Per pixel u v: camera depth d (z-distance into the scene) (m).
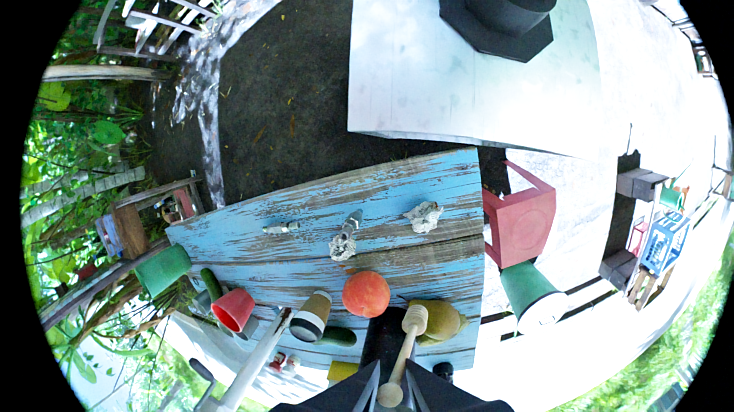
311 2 0.738
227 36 0.831
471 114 0.250
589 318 1.074
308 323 0.285
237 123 1.030
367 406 0.059
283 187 1.121
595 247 0.938
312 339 0.290
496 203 0.587
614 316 1.037
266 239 0.362
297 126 0.993
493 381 1.502
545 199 0.516
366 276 0.302
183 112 1.055
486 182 0.950
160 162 1.265
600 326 1.099
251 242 0.372
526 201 0.530
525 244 0.574
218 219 0.371
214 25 0.795
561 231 0.955
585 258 0.978
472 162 0.264
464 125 0.257
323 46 0.833
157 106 1.071
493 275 1.116
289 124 0.995
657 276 0.372
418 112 0.261
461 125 0.258
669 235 0.311
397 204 0.300
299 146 1.028
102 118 0.626
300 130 0.998
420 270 0.332
